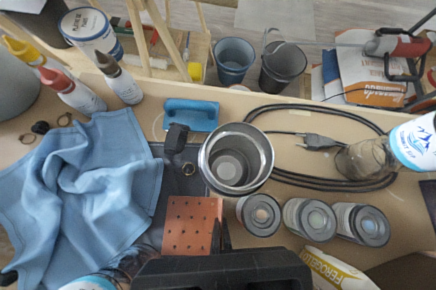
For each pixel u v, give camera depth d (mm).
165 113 272
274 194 260
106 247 216
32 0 680
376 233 211
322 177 271
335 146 295
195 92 302
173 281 85
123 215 216
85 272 207
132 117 276
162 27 562
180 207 239
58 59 789
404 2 1791
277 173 265
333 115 315
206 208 241
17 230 209
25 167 238
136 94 264
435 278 193
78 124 241
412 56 801
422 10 1777
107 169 217
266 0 1605
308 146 276
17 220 217
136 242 223
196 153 268
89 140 237
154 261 98
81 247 205
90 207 223
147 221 224
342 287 152
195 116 275
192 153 267
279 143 287
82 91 222
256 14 1534
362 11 1680
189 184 252
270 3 1597
